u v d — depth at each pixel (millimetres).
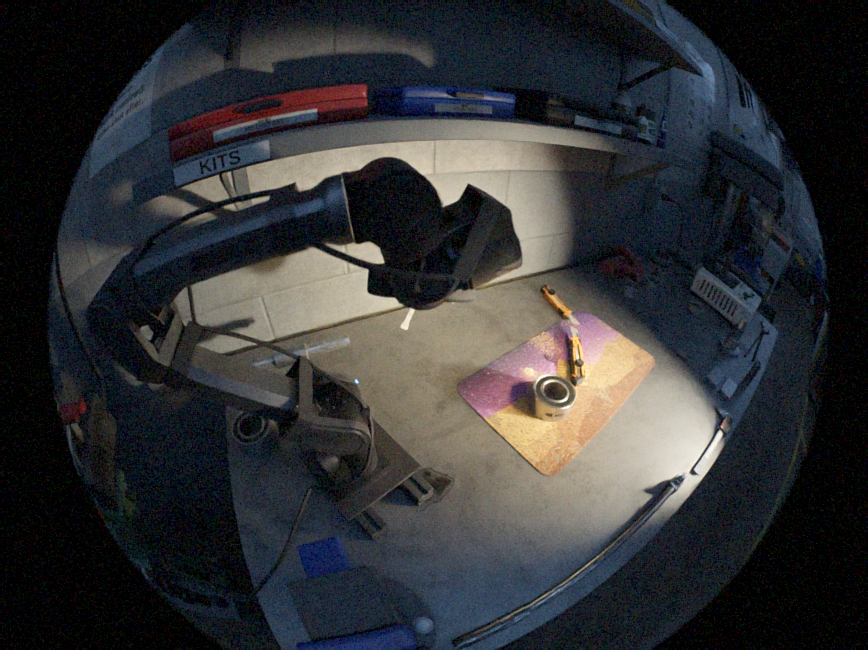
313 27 366
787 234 2863
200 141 277
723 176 1039
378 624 206
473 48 508
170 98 310
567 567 351
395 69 487
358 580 244
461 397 606
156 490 783
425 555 376
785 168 2872
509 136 417
